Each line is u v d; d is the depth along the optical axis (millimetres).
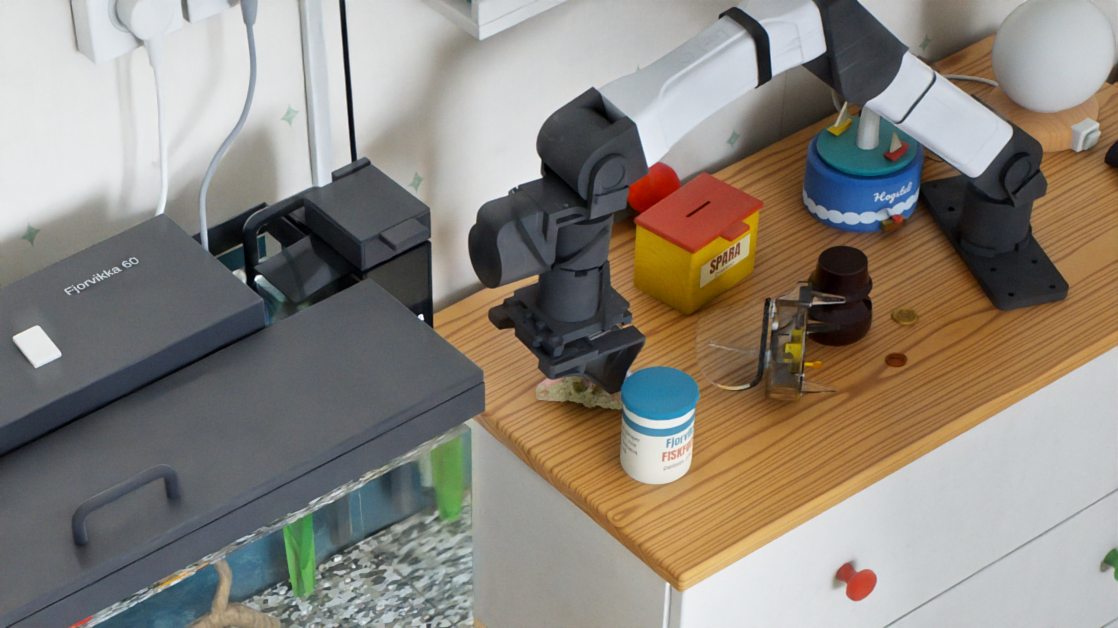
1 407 1752
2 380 1774
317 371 1777
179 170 1988
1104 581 2431
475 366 1760
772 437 2073
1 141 1867
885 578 2173
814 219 2283
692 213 2183
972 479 2151
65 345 1795
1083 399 2175
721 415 2101
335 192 1892
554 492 2108
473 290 2287
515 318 2025
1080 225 2231
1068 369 2110
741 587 2042
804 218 2286
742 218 2169
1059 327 2132
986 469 2154
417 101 2092
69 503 1704
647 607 2056
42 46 1834
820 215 2270
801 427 2078
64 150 1907
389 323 1807
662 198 2273
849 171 2223
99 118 1907
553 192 1936
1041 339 2124
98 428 1759
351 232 1852
